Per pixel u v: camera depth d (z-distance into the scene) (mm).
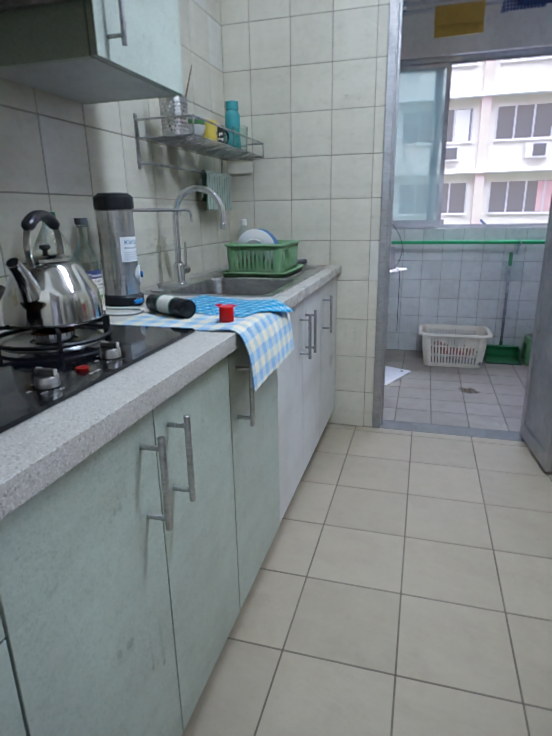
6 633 566
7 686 569
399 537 1841
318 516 1977
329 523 1931
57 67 1133
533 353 2455
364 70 2299
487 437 2632
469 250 3951
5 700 567
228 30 2409
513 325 4019
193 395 997
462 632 1422
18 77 1208
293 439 1874
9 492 527
